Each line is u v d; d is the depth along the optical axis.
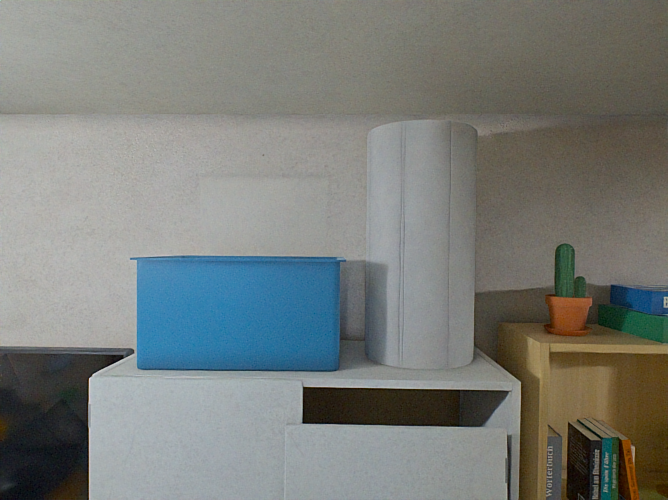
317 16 0.752
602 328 1.199
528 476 1.061
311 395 1.294
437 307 0.975
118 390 0.898
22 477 1.226
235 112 1.294
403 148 0.979
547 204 1.291
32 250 1.338
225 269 0.943
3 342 1.347
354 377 0.913
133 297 1.332
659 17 0.745
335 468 0.870
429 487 0.864
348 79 1.032
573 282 1.107
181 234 1.324
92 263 1.333
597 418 1.281
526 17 0.749
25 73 1.015
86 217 1.331
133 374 0.920
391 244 0.997
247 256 1.239
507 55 0.896
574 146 1.285
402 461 0.867
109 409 0.899
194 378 0.904
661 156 1.278
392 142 0.992
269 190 1.313
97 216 1.330
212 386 0.893
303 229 1.313
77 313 1.338
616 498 1.082
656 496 1.194
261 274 0.944
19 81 1.065
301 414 0.891
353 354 1.110
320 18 0.758
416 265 0.975
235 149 1.313
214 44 0.860
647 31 0.792
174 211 1.323
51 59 0.937
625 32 0.797
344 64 0.948
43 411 1.220
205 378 0.905
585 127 1.283
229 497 0.897
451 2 0.705
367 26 0.784
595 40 0.828
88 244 1.332
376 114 1.299
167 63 0.952
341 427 0.873
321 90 1.106
